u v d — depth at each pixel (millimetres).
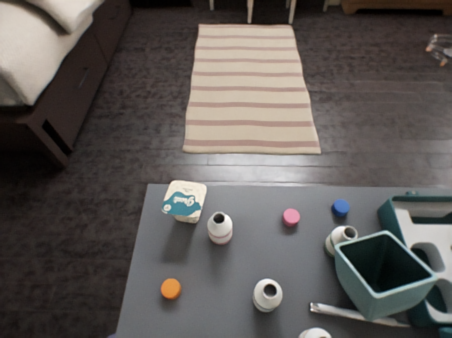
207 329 379
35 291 1115
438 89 1811
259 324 382
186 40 2139
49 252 1205
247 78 1867
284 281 414
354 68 1937
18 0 1199
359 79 1869
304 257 434
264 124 1627
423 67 1945
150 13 2377
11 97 1169
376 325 381
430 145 1542
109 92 1798
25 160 1489
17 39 1111
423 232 421
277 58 1995
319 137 1576
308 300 399
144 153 1513
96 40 1756
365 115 1676
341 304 396
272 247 444
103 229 1266
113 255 1198
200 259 433
